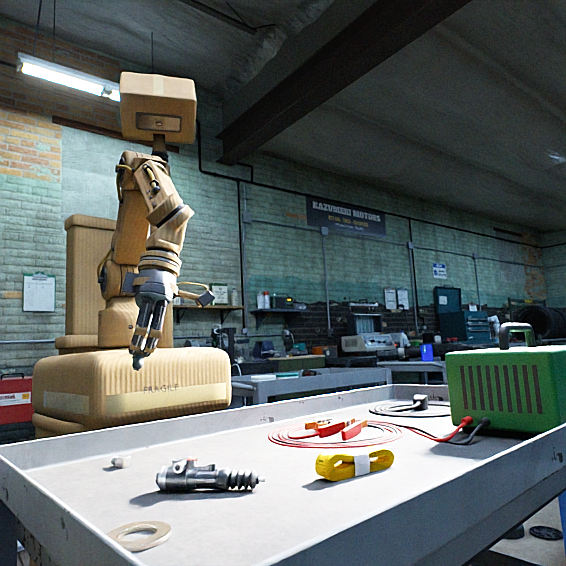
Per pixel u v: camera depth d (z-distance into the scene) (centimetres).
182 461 45.3
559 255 934.2
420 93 384.3
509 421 61.2
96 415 74.3
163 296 61.8
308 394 451.4
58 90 386.6
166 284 62.6
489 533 44.3
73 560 28.9
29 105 370.6
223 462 56.5
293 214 535.9
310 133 457.7
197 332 437.3
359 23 320.7
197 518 37.8
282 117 391.5
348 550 25.1
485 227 823.9
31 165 365.3
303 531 34.0
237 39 400.7
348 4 338.3
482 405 63.9
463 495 34.1
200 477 44.8
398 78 367.6
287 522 35.9
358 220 606.7
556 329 790.7
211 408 89.3
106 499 44.1
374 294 607.2
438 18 281.2
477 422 64.4
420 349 308.2
